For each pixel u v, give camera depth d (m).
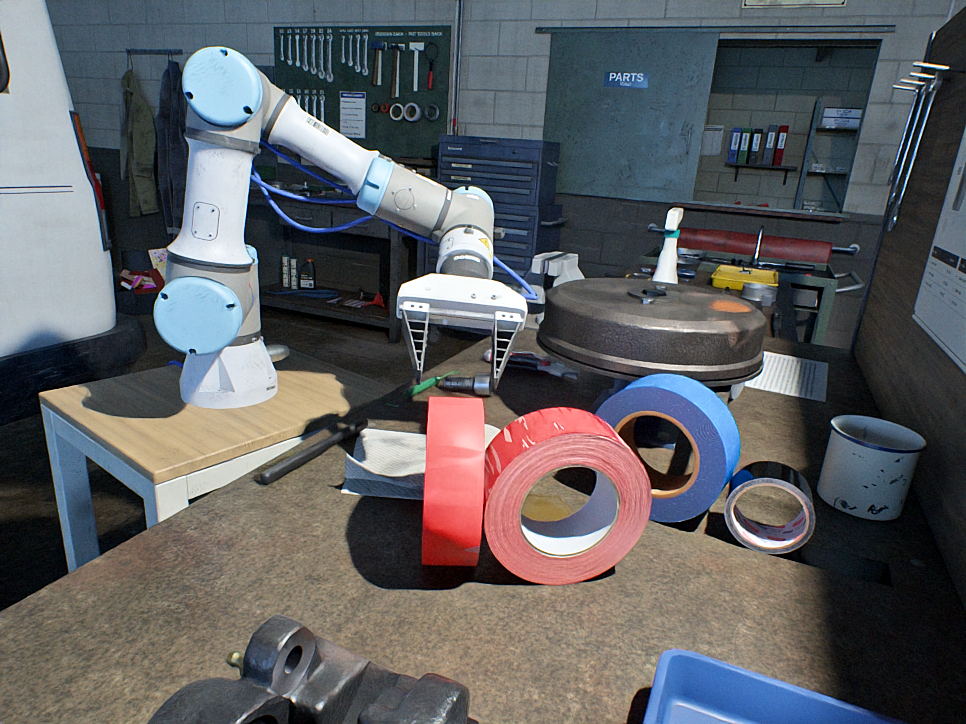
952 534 0.561
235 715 0.276
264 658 0.298
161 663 0.403
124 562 0.495
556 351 0.748
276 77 4.620
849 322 3.620
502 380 0.953
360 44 4.297
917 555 0.579
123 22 5.080
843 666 0.441
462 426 0.473
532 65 3.930
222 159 0.680
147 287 4.460
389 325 4.165
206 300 0.701
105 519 2.096
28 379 1.511
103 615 0.440
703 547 0.568
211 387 0.855
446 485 0.452
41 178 1.495
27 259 1.484
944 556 0.570
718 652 0.445
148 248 5.636
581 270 4.151
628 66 3.695
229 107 0.651
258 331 0.885
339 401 0.905
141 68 5.133
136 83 5.194
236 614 0.449
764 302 1.825
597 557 0.503
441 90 4.160
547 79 3.917
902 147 1.130
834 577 0.538
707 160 6.595
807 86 6.085
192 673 0.398
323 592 0.477
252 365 0.869
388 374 3.616
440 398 0.508
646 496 0.492
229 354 0.850
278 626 0.308
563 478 0.673
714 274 2.095
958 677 0.438
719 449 0.552
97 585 0.468
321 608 0.461
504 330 0.634
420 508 0.598
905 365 0.832
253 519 0.562
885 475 0.615
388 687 0.316
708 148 6.561
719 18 3.478
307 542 0.535
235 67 0.641
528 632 0.452
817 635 0.469
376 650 0.426
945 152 0.844
